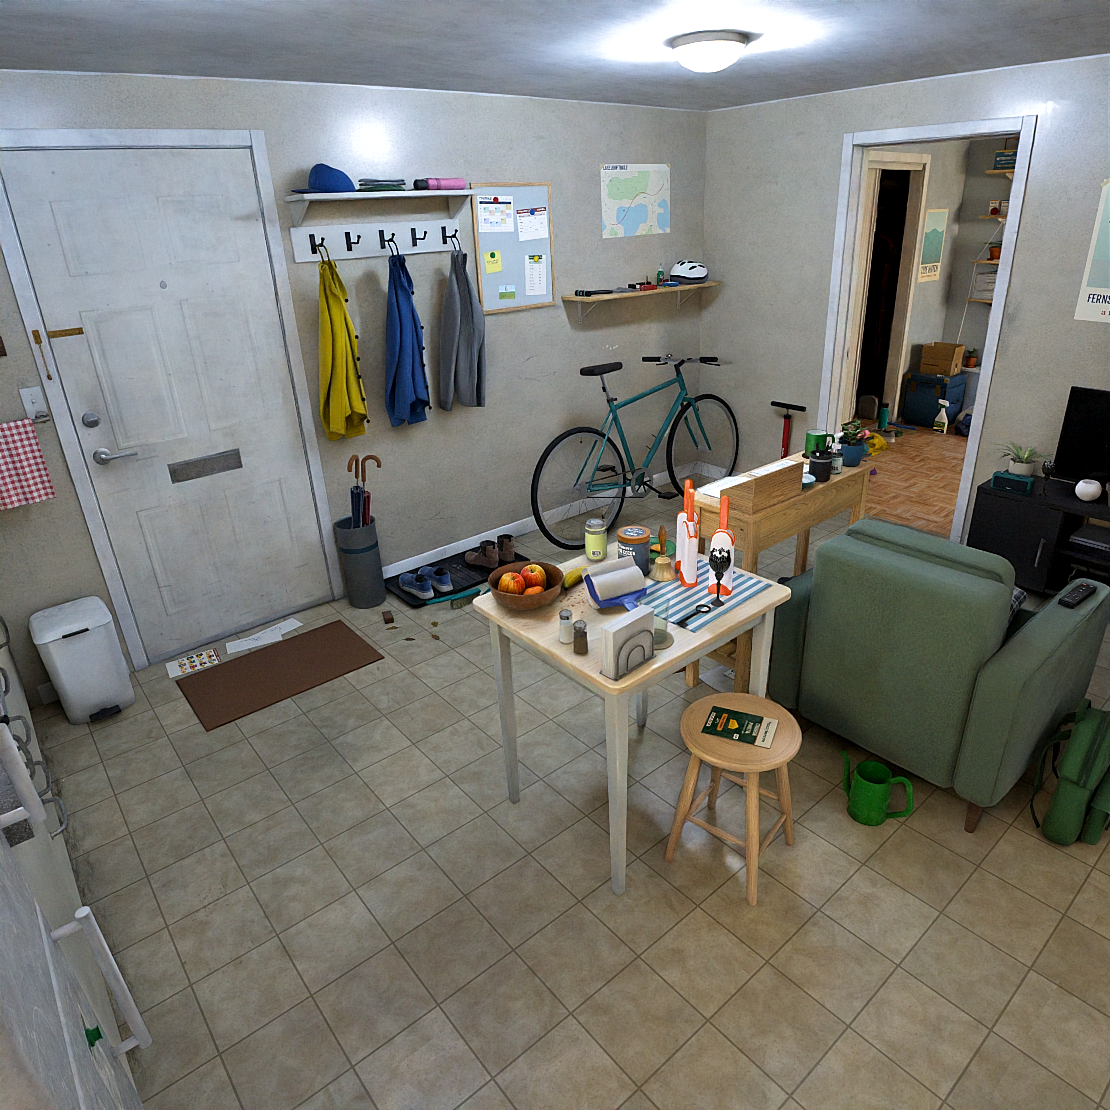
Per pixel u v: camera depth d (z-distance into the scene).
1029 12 2.238
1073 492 3.255
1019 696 1.886
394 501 3.784
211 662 3.227
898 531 2.189
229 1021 1.732
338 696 2.957
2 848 0.995
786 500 2.519
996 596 1.907
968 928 1.875
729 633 1.996
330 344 3.144
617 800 1.871
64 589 2.914
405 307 3.327
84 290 2.664
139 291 2.780
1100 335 3.186
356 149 3.140
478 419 3.969
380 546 3.810
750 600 2.014
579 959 1.856
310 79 2.888
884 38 2.584
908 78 3.412
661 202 4.344
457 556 4.099
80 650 2.751
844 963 1.808
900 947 1.838
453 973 1.833
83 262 2.634
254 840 2.266
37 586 2.848
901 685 2.136
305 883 2.108
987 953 1.806
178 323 2.901
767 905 1.977
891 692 2.172
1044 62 3.032
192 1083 1.599
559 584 1.986
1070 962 1.767
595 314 4.275
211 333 2.988
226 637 3.418
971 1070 1.554
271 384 3.210
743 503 2.432
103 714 2.832
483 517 4.188
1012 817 2.211
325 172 2.929
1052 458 3.488
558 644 1.850
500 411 4.046
